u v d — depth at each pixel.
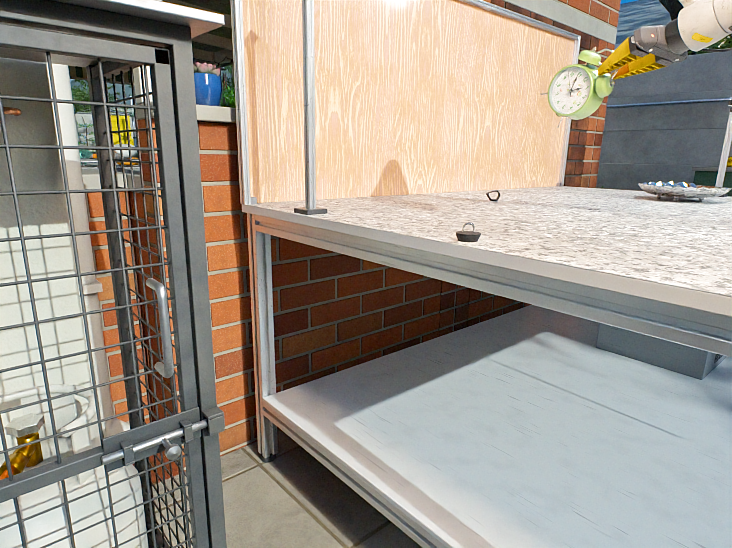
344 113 1.528
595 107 0.990
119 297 0.991
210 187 1.366
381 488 1.079
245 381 1.575
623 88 4.590
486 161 2.061
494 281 0.768
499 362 1.753
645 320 0.595
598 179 4.893
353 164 1.593
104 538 0.731
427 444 1.246
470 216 1.162
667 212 1.329
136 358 0.988
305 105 1.105
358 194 1.632
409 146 1.744
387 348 2.019
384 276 1.922
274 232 1.261
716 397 1.521
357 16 1.487
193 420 0.706
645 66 0.900
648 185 1.713
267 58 1.323
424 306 2.126
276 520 1.296
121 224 0.921
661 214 1.277
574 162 2.794
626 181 4.698
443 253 0.814
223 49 6.491
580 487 1.094
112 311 1.481
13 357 0.934
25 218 0.903
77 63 0.868
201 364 0.698
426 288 2.110
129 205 1.472
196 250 0.659
